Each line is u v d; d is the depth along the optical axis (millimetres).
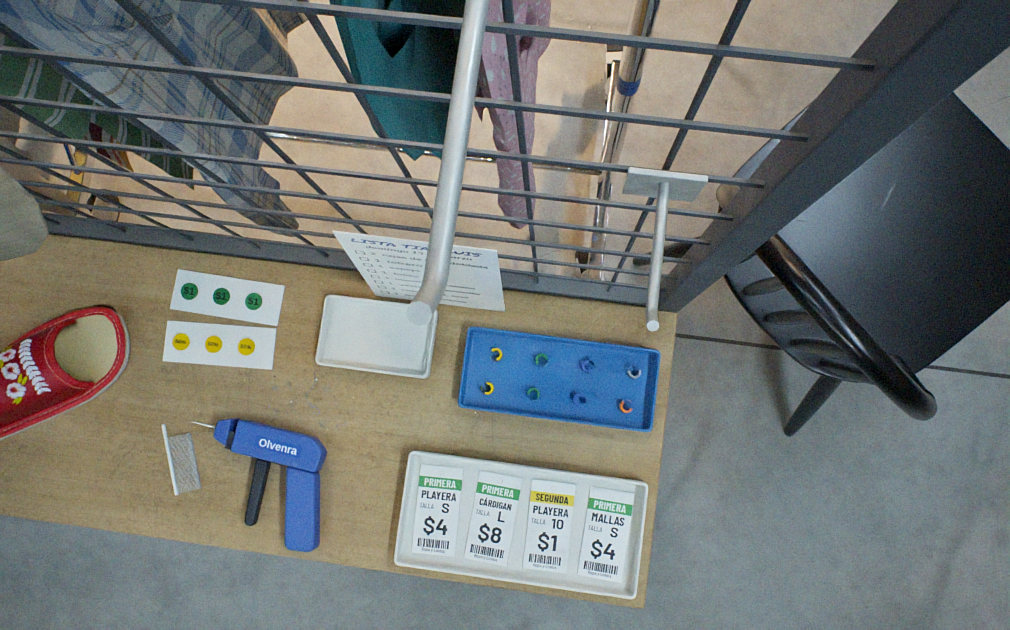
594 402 882
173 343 913
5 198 309
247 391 906
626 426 875
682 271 707
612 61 1688
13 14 590
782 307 1338
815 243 1343
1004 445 1725
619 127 1316
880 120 310
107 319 909
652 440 878
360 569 1766
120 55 711
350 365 899
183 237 896
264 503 892
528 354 891
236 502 894
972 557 1705
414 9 666
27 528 1813
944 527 1714
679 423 1764
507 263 1819
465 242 1829
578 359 888
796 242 1345
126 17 770
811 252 1342
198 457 901
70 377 872
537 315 898
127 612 1782
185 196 1873
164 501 898
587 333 893
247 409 904
